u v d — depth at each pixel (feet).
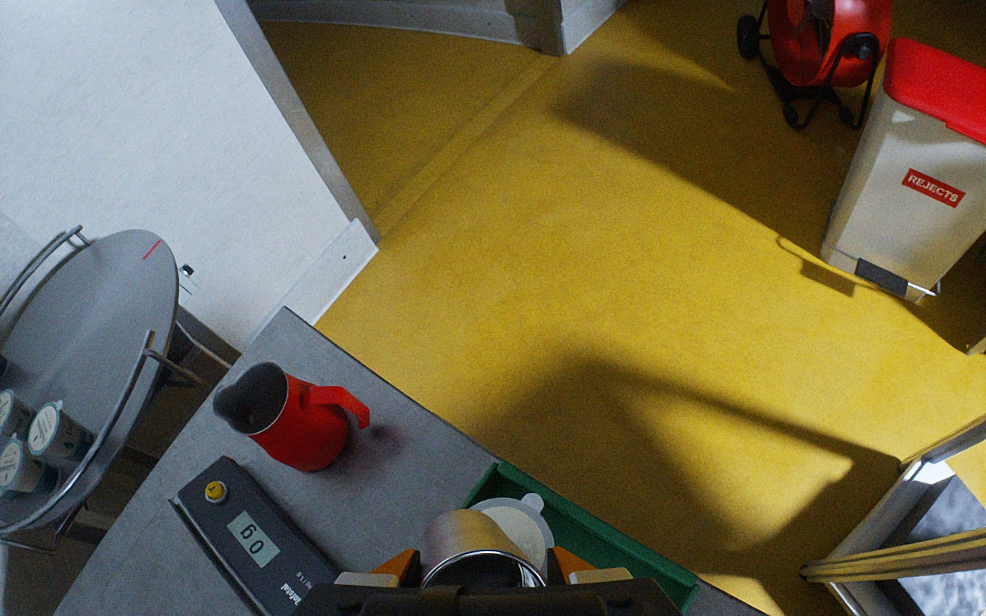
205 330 3.427
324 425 1.414
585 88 6.710
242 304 4.521
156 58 2.862
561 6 6.702
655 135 5.912
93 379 1.940
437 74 7.701
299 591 1.175
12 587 1.712
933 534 2.339
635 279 4.845
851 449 3.494
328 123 7.590
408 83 7.732
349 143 7.117
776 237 4.763
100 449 1.710
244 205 4.098
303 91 8.476
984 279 3.905
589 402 4.269
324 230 5.046
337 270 5.378
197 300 4.058
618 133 6.051
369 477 1.454
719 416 3.942
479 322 4.941
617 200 5.443
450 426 1.501
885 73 2.825
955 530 2.297
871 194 3.485
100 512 3.175
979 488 2.955
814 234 4.682
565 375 4.454
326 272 5.248
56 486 1.628
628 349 4.461
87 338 2.109
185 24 2.916
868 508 3.202
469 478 1.397
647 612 0.315
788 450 3.641
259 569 1.211
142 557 1.211
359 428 1.496
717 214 5.071
